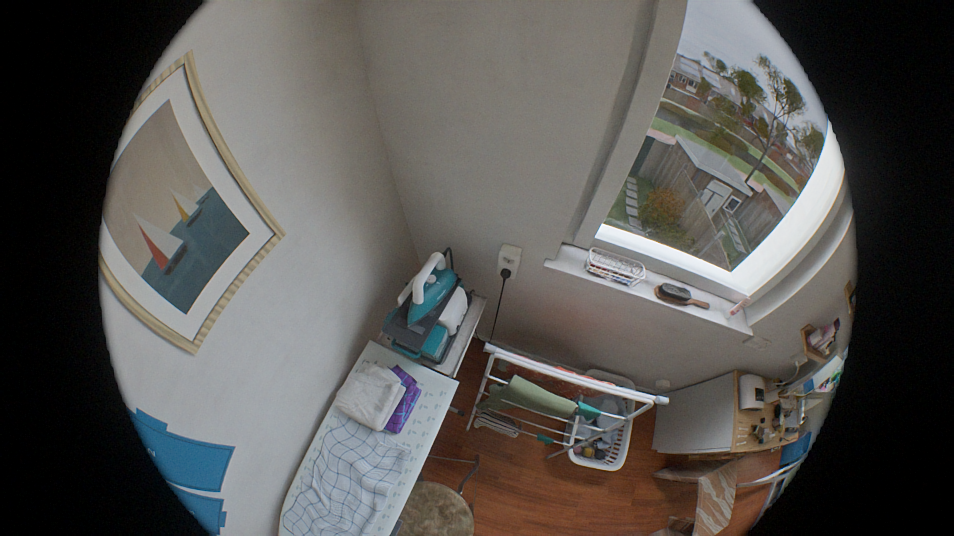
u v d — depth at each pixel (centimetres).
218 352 29.8
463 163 59.3
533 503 101.9
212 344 28.4
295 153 38.2
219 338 30.1
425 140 57.5
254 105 25.5
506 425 101.3
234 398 33.1
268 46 21.3
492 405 88.2
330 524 39.0
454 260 99.0
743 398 63.5
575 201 55.2
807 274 29.9
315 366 60.5
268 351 43.1
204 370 26.1
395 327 66.6
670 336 81.0
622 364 118.7
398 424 60.1
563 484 108.2
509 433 103.4
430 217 82.4
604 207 58.8
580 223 68.1
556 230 65.1
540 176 53.8
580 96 36.4
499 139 50.3
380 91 49.2
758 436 47.4
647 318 78.5
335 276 61.4
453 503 56.9
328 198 51.1
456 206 73.1
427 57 39.5
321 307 58.8
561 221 61.9
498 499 104.6
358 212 63.0
